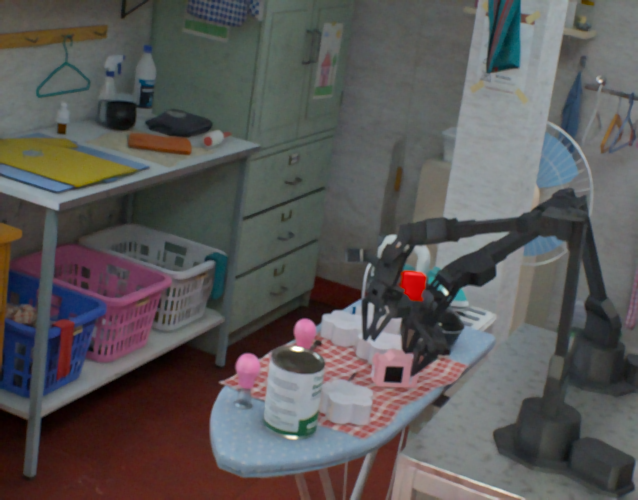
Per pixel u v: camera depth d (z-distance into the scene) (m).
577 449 2.566
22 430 4.498
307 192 5.824
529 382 3.026
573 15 5.368
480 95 3.572
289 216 5.702
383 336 3.083
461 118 3.607
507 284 3.709
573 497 2.492
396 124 5.950
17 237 3.901
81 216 5.149
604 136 5.114
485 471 2.536
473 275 2.867
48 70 4.735
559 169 4.028
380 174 6.026
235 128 5.205
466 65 5.757
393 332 3.205
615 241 5.594
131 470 4.355
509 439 2.675
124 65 5.188
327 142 5.905
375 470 4.658
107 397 4.864
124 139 4.806
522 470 2.568
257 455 2.495
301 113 5.574
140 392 4.954
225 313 5.240
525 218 2.561
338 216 6.157
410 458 2.536
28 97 4.662
